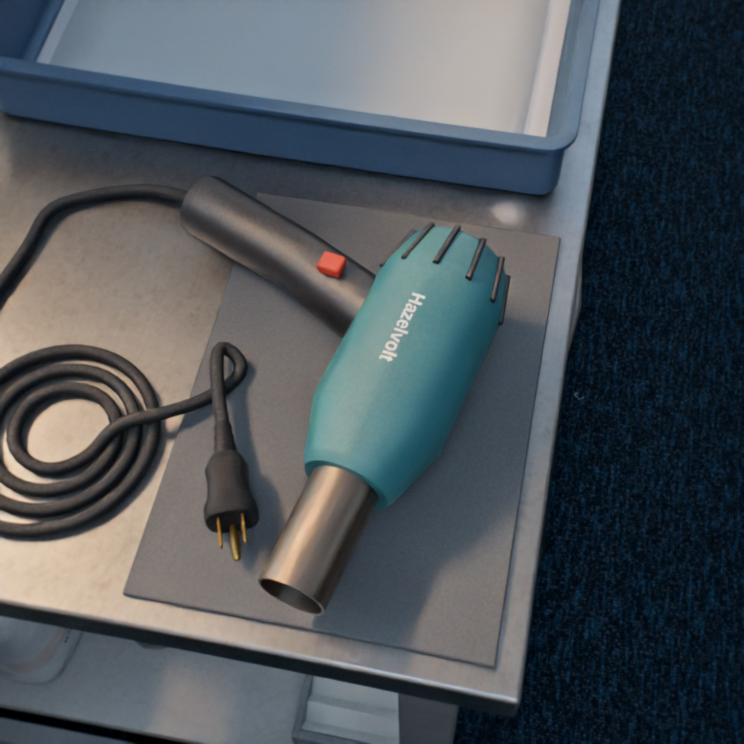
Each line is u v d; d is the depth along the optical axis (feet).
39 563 1.970
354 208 2.347
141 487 2.040
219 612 1.907
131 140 2.471
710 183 6.148
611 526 5.133
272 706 4.102
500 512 1.986
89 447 2.048
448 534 1.966
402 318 1.907
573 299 2.234
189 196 2.193
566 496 5.213
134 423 2.052
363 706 4.052
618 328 5.683
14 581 1.955
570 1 2.643
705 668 4.799
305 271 2.064
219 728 4.068
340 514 1.796
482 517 1.981
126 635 1.964
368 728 4.017
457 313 1.932
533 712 4.716
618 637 4.871
